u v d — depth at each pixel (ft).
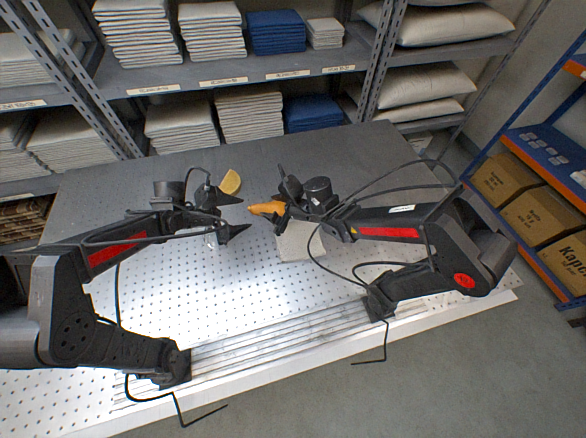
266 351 1.871
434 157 6.948
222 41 3.221
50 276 0.748
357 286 2.279
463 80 4.512
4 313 0.781
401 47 3.779
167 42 3.080
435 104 4.788
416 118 4.872
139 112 4.633
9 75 2.796
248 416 3.589
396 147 3.441
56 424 1.677
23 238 4.737
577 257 4.221
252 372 1.874
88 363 0.946
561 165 4.342
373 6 3.960
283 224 1.920
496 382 3.890
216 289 2.236
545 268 4.690
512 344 4.211
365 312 2.051
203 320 2.082
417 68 4.456
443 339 4.236
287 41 3.432
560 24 4.626
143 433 3.457
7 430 1.654
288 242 2.476
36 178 3.913
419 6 3.628
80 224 2.607
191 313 2.112
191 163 3.182
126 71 3.170
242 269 2.352
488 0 4.816
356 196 2.908
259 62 3.390
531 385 3.876
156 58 3.190
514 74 5.551
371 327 1.984
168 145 4.146
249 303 2.170
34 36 2.408
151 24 2.897
